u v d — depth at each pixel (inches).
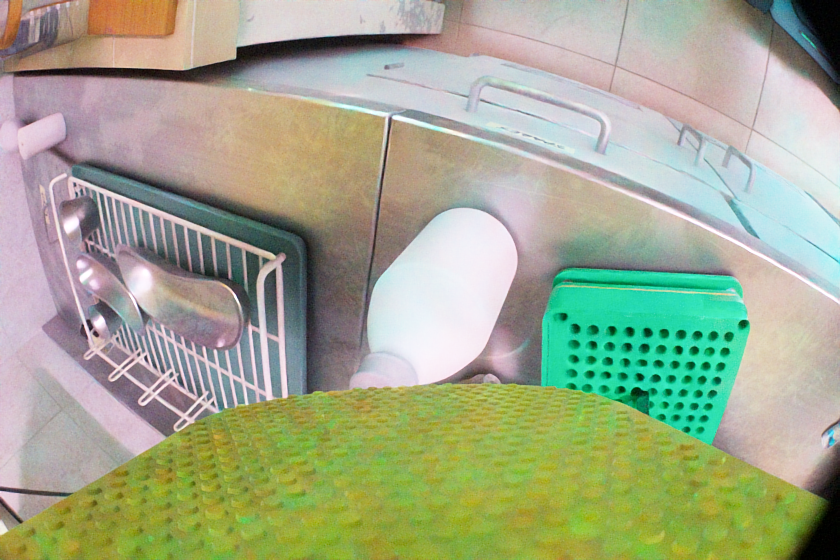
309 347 18.82
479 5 38.00
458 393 4.46
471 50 40.83
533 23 36.83
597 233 11.63
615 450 2.34
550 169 11.39
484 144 11.86
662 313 9.42
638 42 33.16
